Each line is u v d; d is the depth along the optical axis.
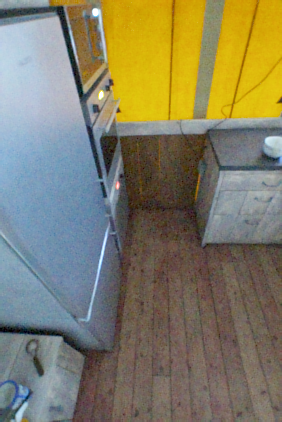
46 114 0.569
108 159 1.416
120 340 1.479
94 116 0.997
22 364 0.948
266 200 1.514
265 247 1.941
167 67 1.472
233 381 1.285
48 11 0.726
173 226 2.186
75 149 0.772
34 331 1.137
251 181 1.400
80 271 0.826
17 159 0.453
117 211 1.590
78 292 0.804
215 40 1.344
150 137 1.772
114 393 1.278
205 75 1.489
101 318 1.129
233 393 1.246
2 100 0.407
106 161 1.499
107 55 1.441
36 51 0.519
